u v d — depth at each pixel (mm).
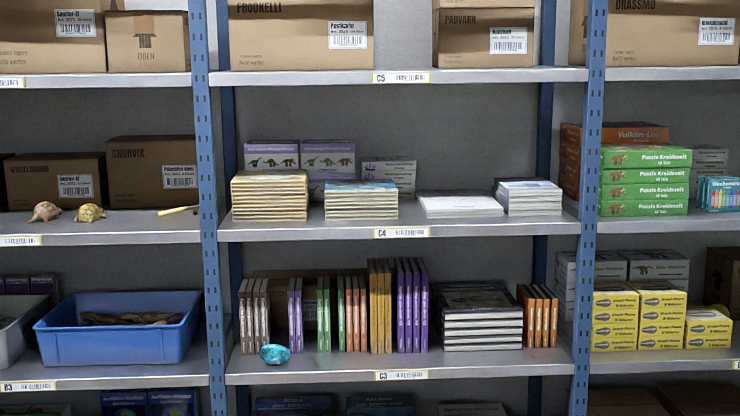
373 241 2476
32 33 1935
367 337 2263
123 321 2246
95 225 2000
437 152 2426
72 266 2442
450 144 2423
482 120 2412
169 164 2197
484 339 2148
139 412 2445
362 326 2138
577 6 2186
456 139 2420
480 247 2498
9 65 1945
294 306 2142
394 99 2384
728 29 2018
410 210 2146
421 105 2392
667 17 1998
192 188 2215
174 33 1931
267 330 2143
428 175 2440
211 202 1917
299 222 2010
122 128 2360
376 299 2102
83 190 2200
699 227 1996
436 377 2046
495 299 2229
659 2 1987
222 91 2298
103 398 2428
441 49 2029
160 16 1922
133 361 2074
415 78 1876
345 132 2398
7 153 2319
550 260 2520
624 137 2212
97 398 2539
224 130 2323
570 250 2516
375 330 2121
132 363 2075
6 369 2060
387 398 2435
